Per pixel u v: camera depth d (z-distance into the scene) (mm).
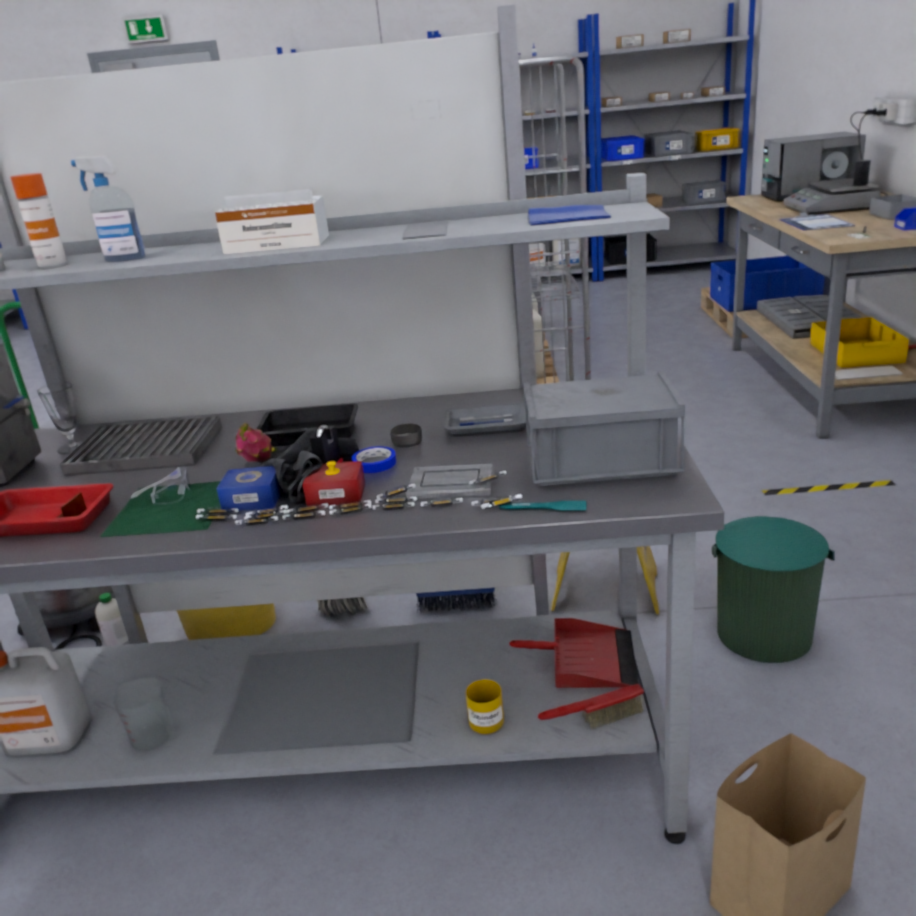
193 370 2242
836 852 1645
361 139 1990
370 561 1627
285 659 2392
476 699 2104
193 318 2181
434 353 2214
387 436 1996
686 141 6576
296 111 1965
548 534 1546
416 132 1982
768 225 4284
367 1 6702
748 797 1789
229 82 1941
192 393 2270
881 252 3487
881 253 3489
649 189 7289
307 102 1957
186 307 2168
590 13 6721
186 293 2153
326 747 2061
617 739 1995
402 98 1951
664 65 6875
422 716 2129
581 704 2016
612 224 1743
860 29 4657
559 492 1650
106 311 2175
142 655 2481
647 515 1534
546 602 2524
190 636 2824
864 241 3418
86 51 6880
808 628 2451
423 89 1942
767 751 1773
